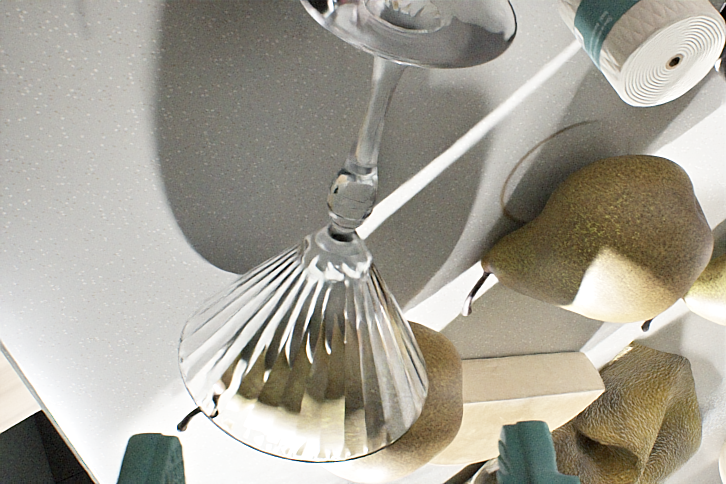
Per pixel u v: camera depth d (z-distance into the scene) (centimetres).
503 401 66.9
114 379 53.9
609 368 77.3
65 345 50.4
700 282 70.6
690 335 79.8
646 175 54.5
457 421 57.0
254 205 49.3
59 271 46.8
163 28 40.2
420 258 57.9
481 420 67.6
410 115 49.5
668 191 54.2
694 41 45.8
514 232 58.8
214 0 40.3
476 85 50.0
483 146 53.4
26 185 42.7
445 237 57.5
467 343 66.5
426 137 51.1
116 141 43.1
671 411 87.0
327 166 49.5
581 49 51.5
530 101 52.6
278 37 42.9
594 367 73.0
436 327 63.6
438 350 56.6
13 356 49.4
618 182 54.5
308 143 47.9
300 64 44.4
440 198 54.9
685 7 44.5
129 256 48.1
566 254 54.9
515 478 25.6
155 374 55.0
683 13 44.4
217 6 40.6
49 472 176.4
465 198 55.8
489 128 52.7
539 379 69.6
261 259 52.2
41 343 49.6
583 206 54.6
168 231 48.0
